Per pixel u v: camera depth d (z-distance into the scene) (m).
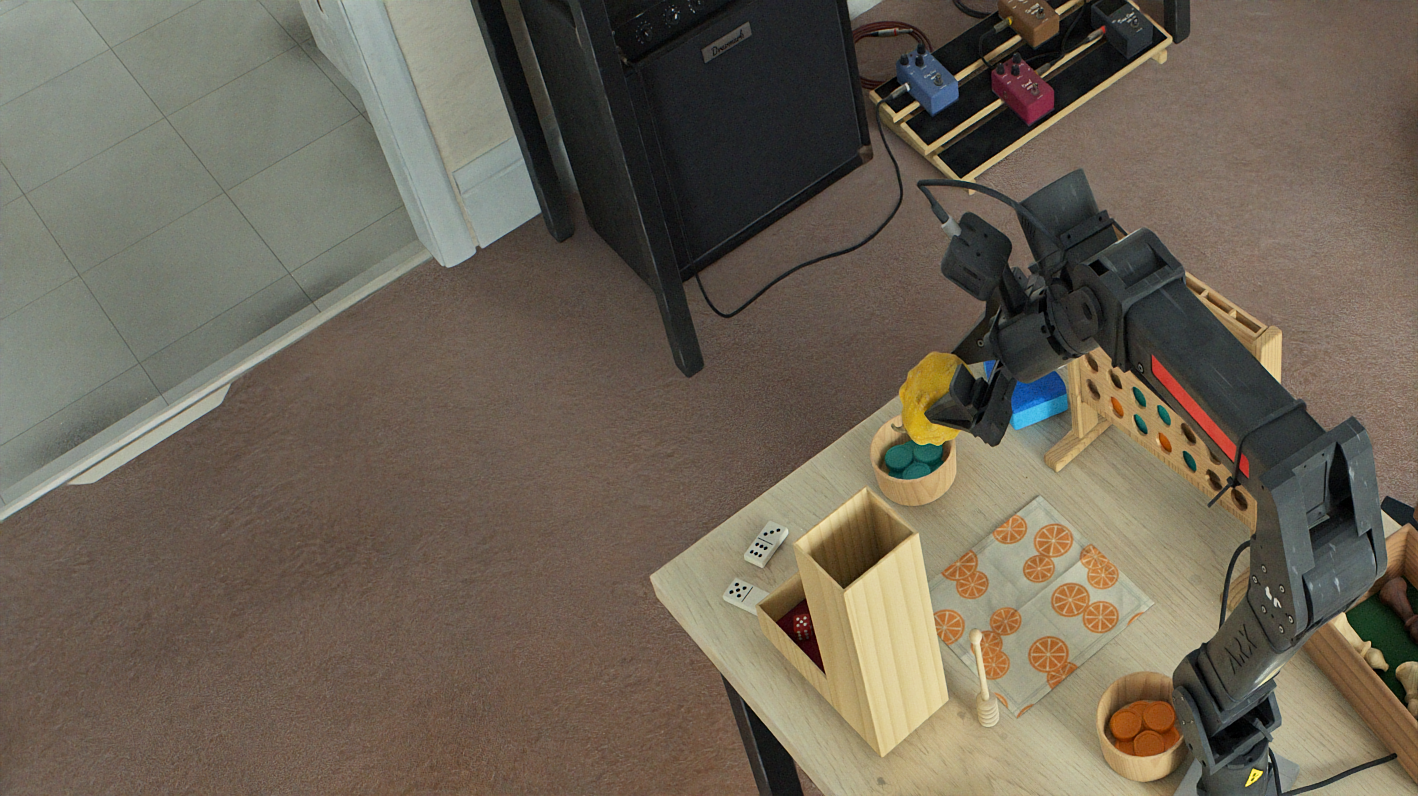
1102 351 1.698
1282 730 1.611
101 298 3.259
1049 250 1.350
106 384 3.129
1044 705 1.644
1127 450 1.814
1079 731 1.625
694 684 2.675
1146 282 1.278
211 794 2.621
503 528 2.877
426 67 3.024
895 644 1.550
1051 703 1.645
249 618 2.806
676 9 2.866
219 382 3.108
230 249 3.311
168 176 3.446
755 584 1.748
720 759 2.595
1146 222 3.183
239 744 2.669
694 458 2.934
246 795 2.616
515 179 3.238
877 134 3.371
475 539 2.867
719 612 1.732
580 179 3.148
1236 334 1.519
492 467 2.954
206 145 3.493
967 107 3.313
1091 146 3.310
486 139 3.172
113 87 3.621
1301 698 1.629
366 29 2.903
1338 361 2.958
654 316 3.131
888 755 1.625
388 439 3.007
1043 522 1.766
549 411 3.017
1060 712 1.638
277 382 3.103
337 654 2.753
